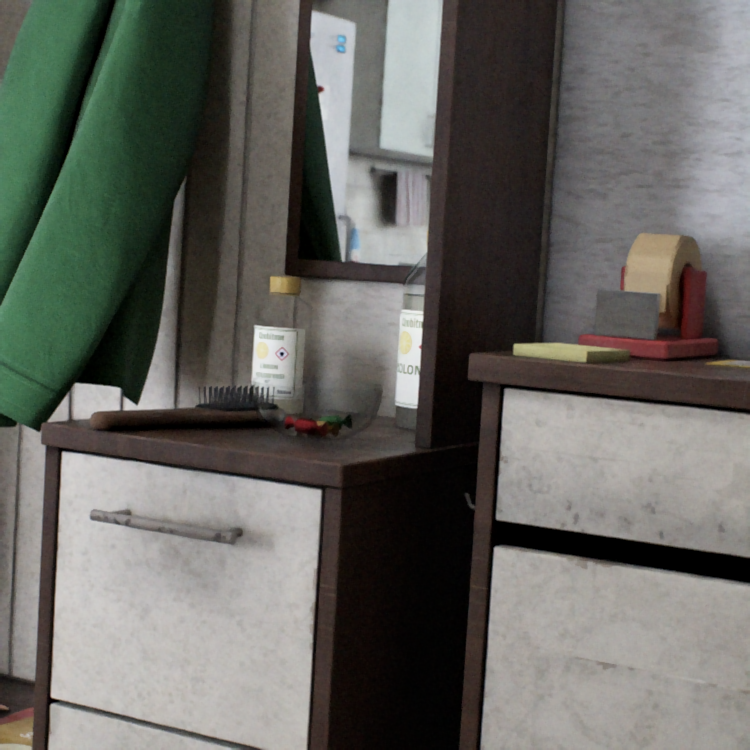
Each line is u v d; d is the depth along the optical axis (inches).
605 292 61.50
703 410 54.45
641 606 55.78
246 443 60.59
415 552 62.03
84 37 71.41
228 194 76.97
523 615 58.01
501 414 58.41
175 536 60.62
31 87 71.25
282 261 75.61
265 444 60.63
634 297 60.93
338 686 57.95
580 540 65.78
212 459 59.27
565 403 56.91
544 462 57.38
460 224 62.76
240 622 59.30
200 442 60.07
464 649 66.43
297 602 58.04
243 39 76.23
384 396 73.40
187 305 78.39
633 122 67.82
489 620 58.72
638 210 67.85
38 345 67.71
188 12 71.92
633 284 62.97
